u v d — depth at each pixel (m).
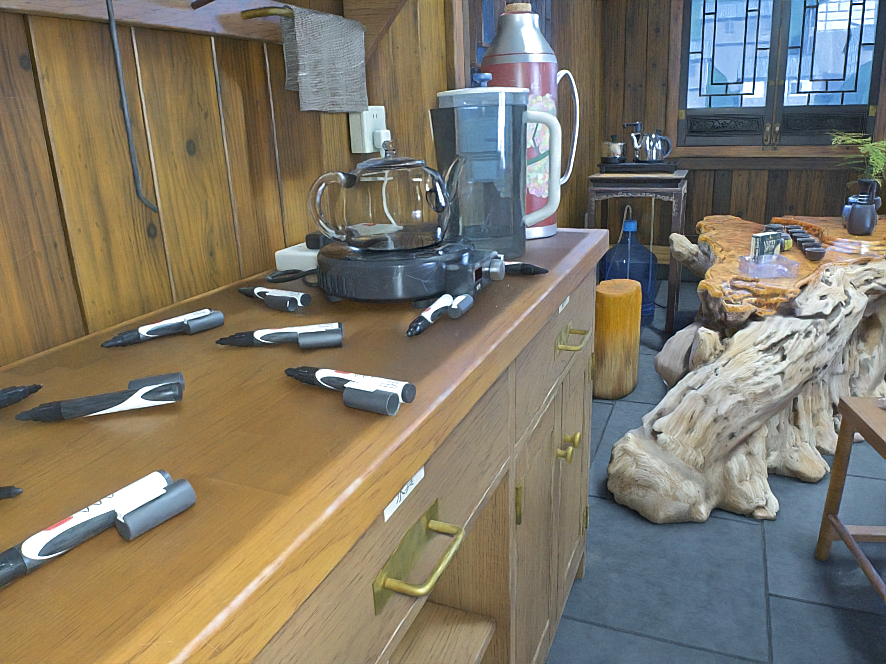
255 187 1.001
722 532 1.556
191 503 0.363
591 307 1.210
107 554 0.327
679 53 3.522
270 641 0.352
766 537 1.526
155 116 0.809
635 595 1.367
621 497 1.675
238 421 0.476
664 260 3.895
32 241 0.672
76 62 0.699
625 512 1.662
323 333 0.622
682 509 1.580
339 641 0.424
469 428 0.628
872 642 1.193
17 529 0.352
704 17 3.423
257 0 0.926
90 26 0.710
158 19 0.766
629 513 1.656
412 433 0.456
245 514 0.359
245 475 0.400
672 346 1.768
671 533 1.566
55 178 0.696
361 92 1.090
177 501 0.354
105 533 0.345
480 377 0.584
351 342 0.640
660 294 3.650
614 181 2.905
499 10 1.913
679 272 3.256
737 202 3.653
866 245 2.054
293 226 1.101
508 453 0.765
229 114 0.933
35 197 0.671
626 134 3.787
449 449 0.583
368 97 1.292
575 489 1.239
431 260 0.730
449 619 0.856
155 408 0.507
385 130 1.244
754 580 1.386
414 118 1.490
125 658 0.260
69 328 0.723
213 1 0.846
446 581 0.872
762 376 1.571
